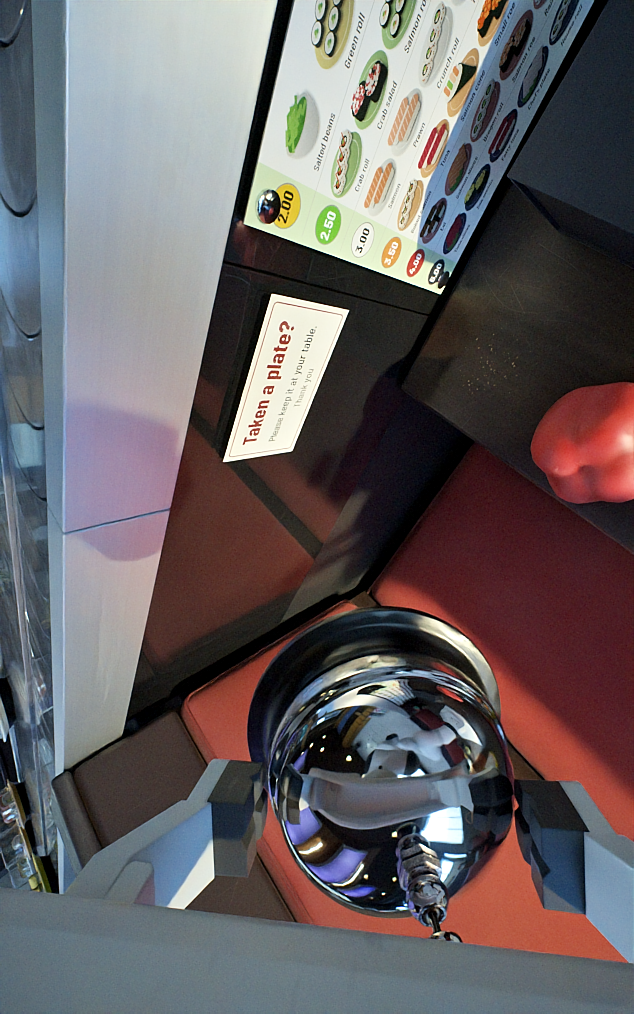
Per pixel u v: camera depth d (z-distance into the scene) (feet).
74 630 1.024
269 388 0.960
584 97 0.637
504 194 1.047
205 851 0.299
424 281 1.080
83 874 0.245
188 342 0.698
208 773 0.336
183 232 0.577
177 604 1.424
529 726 2.286
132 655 1.316
